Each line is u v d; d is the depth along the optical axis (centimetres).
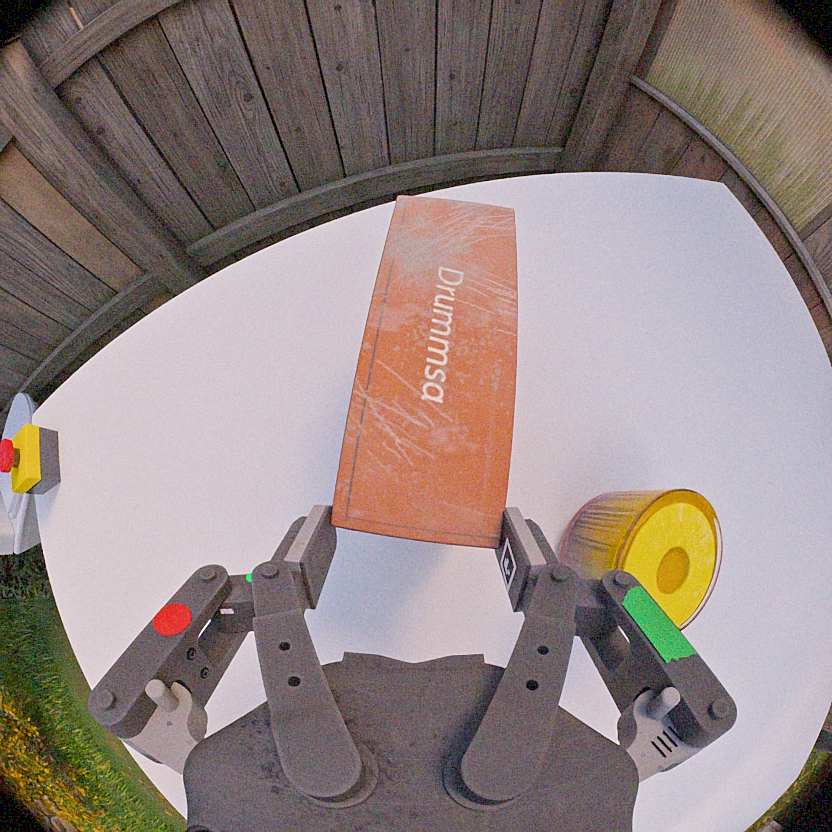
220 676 6.0
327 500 21.8
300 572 8.6
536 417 22.7
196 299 26.2
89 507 21.9
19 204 24.2
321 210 83.7
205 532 21.4
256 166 62.6
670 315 24.4
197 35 21.0
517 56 45.9
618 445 22.0
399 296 13.5
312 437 22.9
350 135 64.3
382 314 13.3
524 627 5.6
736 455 21.1
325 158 69.2
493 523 11.3
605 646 6.7
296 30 30.0
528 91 58.3
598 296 24.9
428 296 13.4
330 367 24.0
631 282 25.2
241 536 21.4
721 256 26.5
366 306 25.0
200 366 24.5
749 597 17.6
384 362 12.8
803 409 21.5
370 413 12.4
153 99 29.8
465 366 12.7
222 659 6.3
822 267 23.5
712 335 23.9
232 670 18.7
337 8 27.1
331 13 28.1
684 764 12.5
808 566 16.7
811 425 20.9
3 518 50.2
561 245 26.2
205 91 35.5
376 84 50.7
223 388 24.0
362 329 24.6
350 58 41.5
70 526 21.4
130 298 76.1
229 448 22.9
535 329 24.2
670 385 22.9
